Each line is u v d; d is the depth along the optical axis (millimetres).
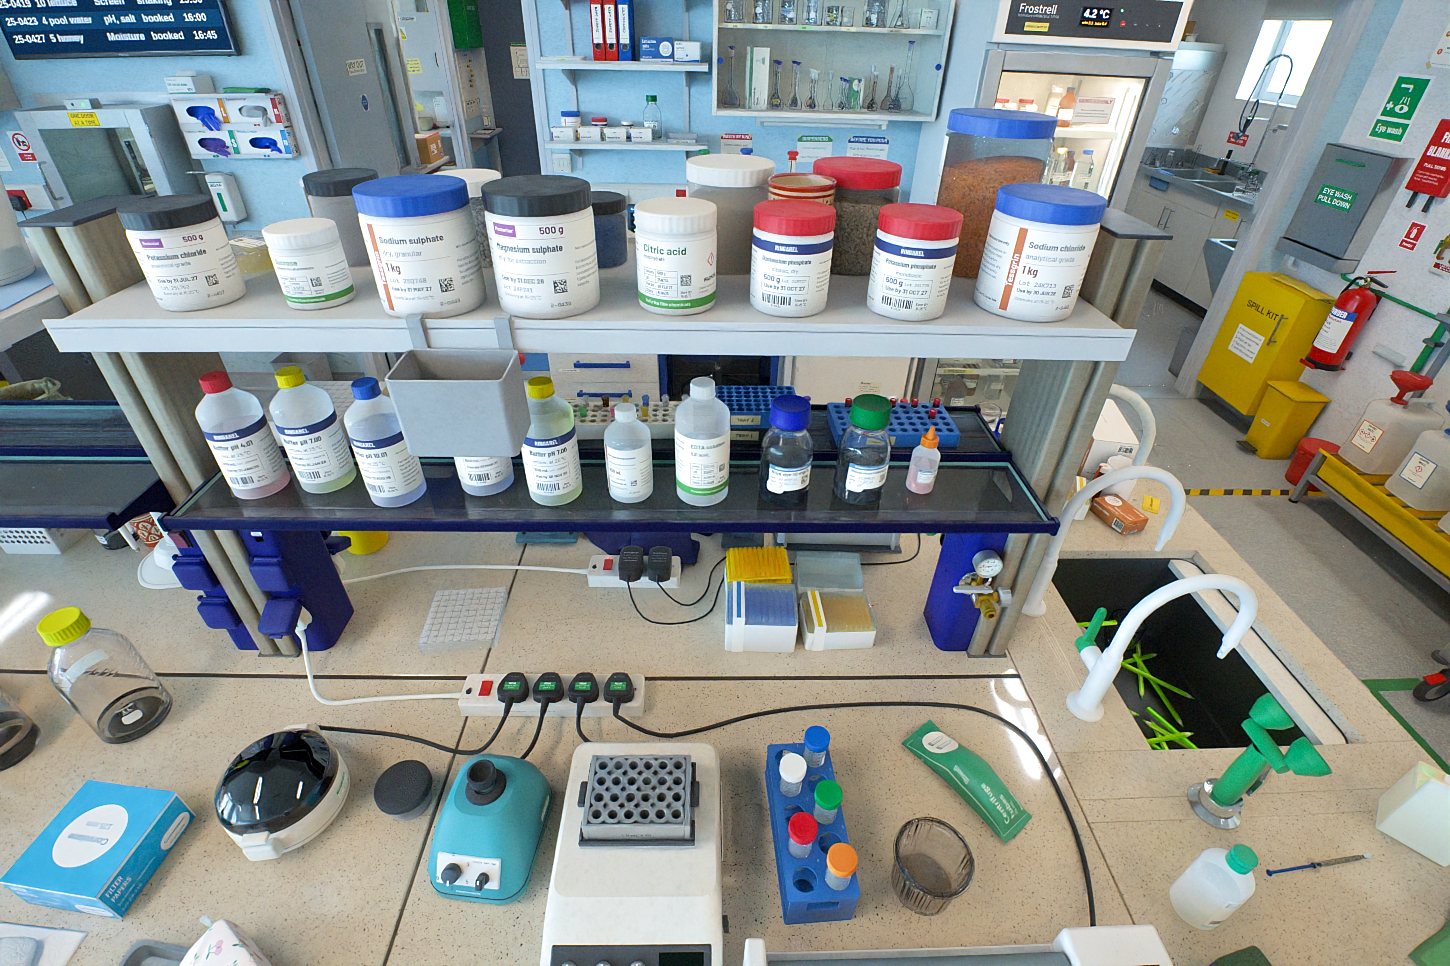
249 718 1016
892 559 1362
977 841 888
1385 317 2921
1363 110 3002
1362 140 3012
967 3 2480
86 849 783
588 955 710
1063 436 891
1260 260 3478
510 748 989
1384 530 2642
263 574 994
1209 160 5691
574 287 695
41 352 3129
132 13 2685
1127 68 2326
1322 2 4546
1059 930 797
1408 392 2819
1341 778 966
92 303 765
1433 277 2708
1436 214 2690
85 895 740
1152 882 844
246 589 1042
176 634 1150
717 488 870
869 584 1299
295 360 3595
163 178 2947
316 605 1084
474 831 784
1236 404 3560
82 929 764
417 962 755
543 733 1012
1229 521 2948
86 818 814
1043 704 1074
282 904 800
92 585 1242
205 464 906
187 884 813
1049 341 706
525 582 1283
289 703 1041
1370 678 2221
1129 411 3795
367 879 829
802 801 863
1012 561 1022
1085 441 896
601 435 1012
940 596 1143
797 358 2996
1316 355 3105
